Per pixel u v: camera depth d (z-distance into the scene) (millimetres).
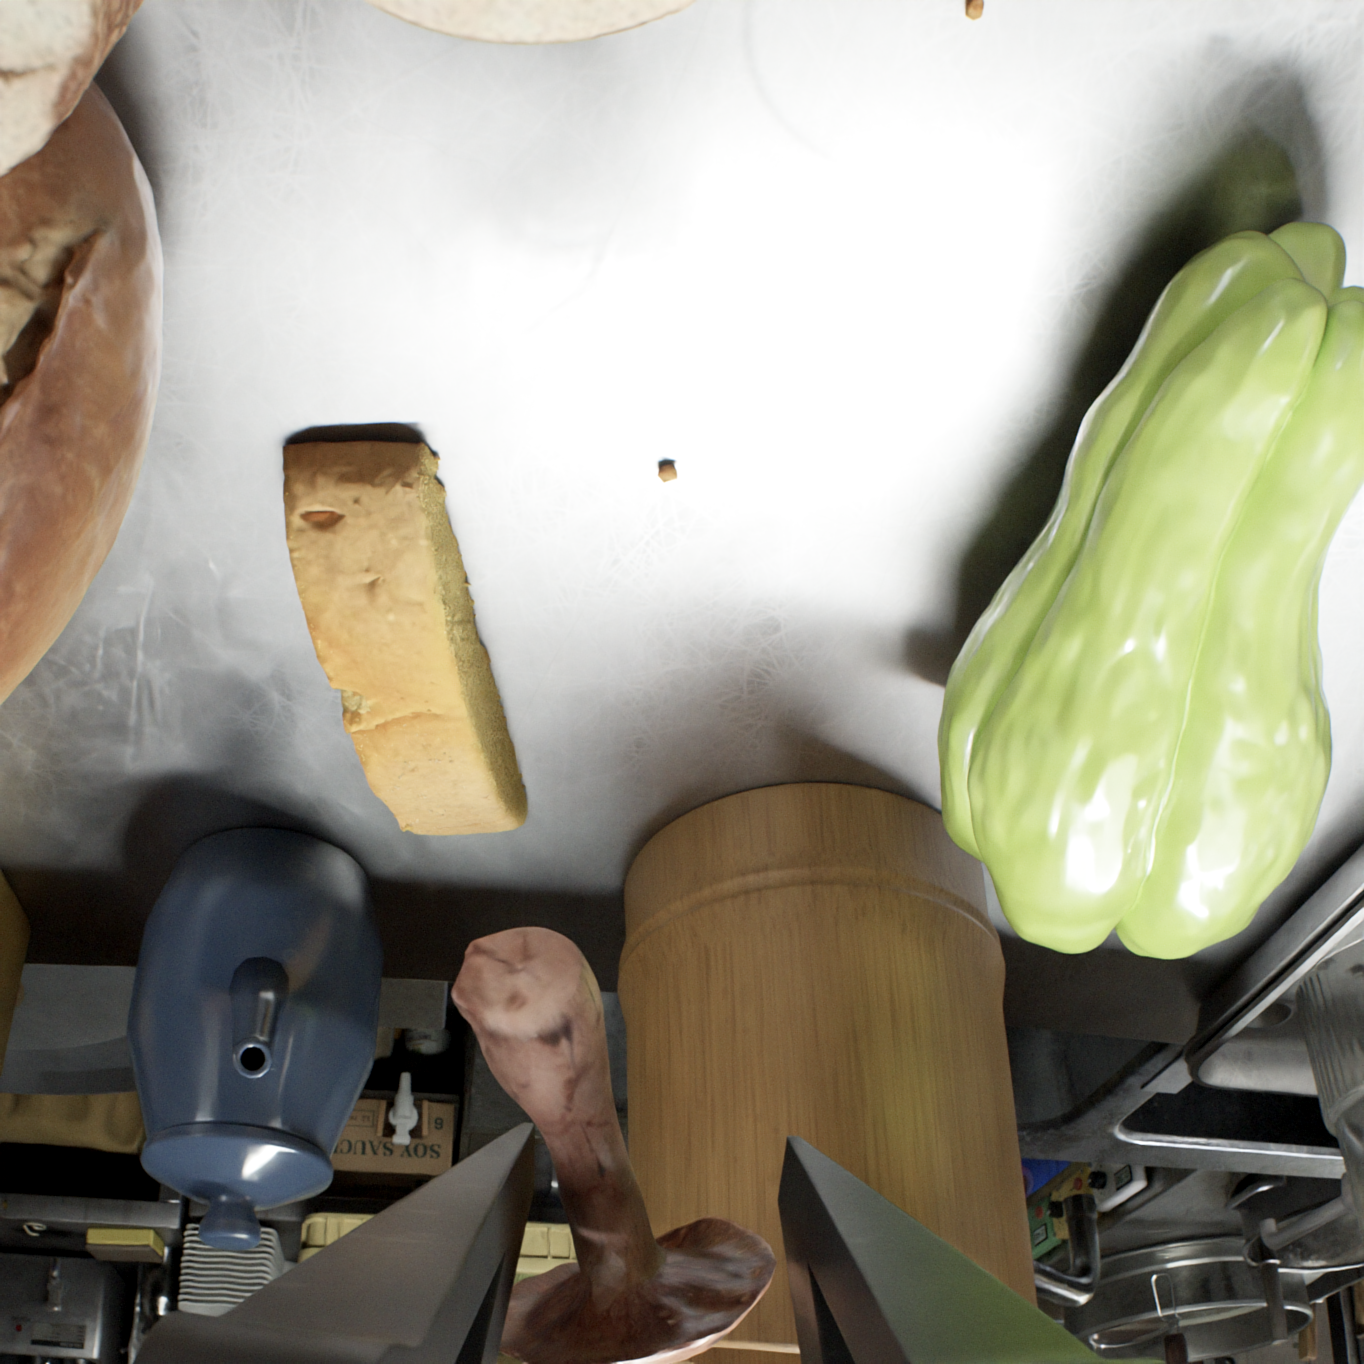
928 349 174
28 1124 1847
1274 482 151
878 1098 264
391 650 215
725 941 284
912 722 270
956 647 246
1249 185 132
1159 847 214
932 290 162
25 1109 1848
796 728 274
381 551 200
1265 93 120
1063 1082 917
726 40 121
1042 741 203
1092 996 390
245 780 290
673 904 296
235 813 302
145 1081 292
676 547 223
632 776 292
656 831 313
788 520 215
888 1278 127
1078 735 197
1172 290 139
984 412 186
